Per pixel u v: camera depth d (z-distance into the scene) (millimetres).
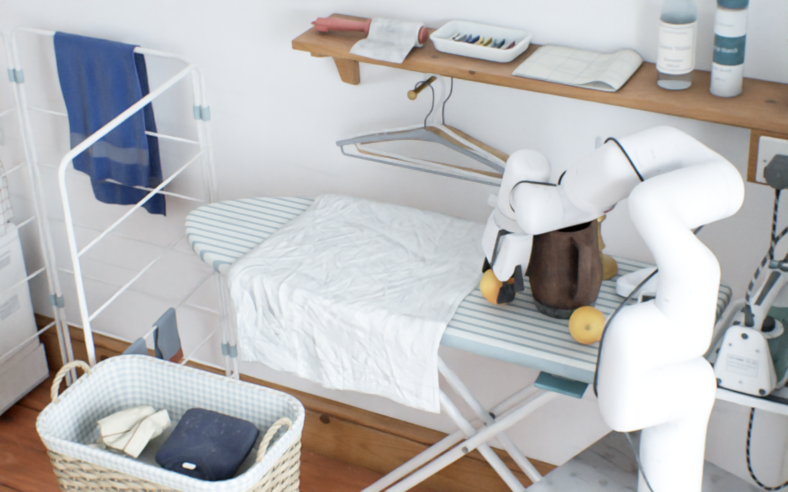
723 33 2520
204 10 3210
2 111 3685
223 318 3503
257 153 3325
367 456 3571
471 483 3438
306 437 3649
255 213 2960
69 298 3893
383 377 2638
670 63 2585
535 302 2584
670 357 2055
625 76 2645
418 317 2573
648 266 2705
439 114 3027
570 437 3252
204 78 3188
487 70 2731
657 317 2046
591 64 2705
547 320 2560
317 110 3182
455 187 3092
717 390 2363
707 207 2010
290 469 2738
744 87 2609
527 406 2686
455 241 2816
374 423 3511
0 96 3664
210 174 3302
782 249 2776
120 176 3425
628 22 2719
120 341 3861
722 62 2546
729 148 2735
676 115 2736
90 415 2875
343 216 2925
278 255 2799
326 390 3568
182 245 3585
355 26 2887
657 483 2198
